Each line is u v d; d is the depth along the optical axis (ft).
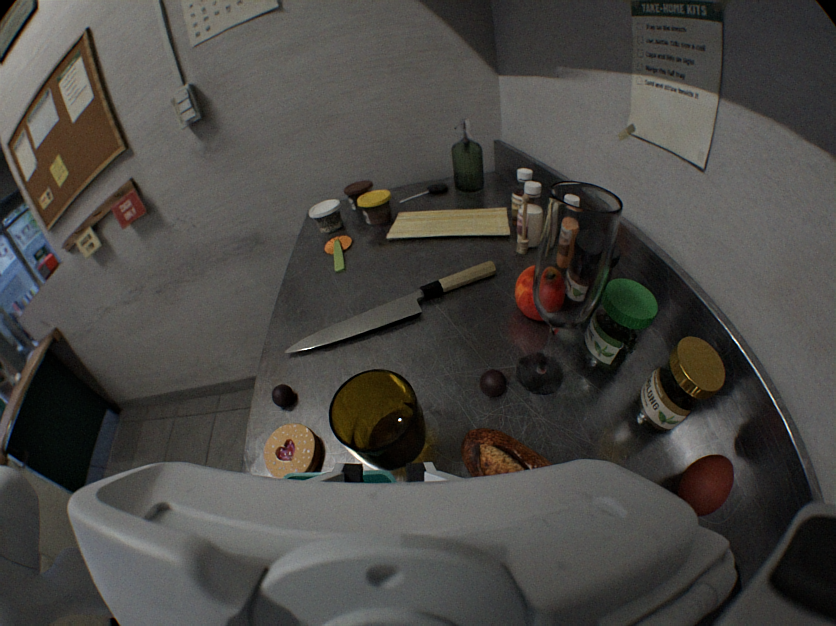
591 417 0.875
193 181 2.091
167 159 1.825
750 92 0.245
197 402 4.650
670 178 0.802
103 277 2.428
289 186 2.424
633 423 0.816
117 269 2.440
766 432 0.419
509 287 1.376
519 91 1.704
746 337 0.592
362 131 2.174
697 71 0.395
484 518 0.231
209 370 4.198
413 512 0.249
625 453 0.757
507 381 1.040
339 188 2.549
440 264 1.582
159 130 1.583
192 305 3.180
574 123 1.292
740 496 0.472
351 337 1.316
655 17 0.385
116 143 1.418
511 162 2.106
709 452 0.638
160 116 1.490
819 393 0.245
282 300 1.610
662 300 0.952
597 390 0.937
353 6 1.290
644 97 0.717
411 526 0.223
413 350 1.211
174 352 3.739
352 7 1.295
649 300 0.765
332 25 1.393
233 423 4.242
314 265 1.805
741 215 0.512
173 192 2.091
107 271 2.396
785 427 0.339
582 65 0.964
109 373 3.793
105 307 2.758
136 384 4.178
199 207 2.308
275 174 2.300
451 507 0.258
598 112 1.056
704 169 0.607
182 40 1.045
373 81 1.844
